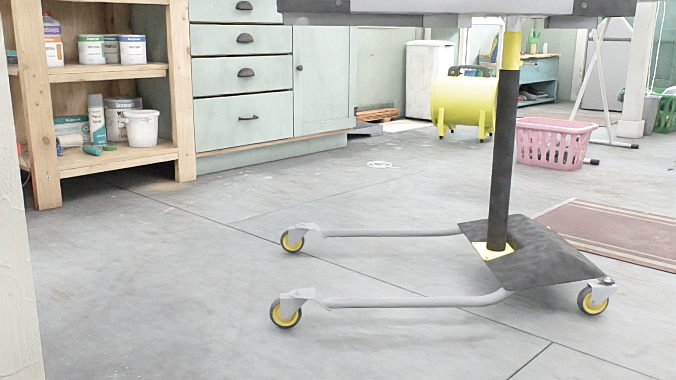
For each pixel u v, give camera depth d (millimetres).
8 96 726
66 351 1336
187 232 2114
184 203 2457
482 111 3772
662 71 5555
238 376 1247
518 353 1347
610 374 1269
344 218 2287
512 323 1484
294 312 1429
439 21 1477
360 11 1302
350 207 2428
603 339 1412
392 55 4674
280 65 3087
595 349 1367
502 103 1575
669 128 4269
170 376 1245
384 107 4690
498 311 1546
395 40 4669
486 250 1687
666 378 1256
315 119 3345
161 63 2775
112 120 2854
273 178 2878
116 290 1645
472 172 3042
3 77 718
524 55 5513
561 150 3082
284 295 1434
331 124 3437
